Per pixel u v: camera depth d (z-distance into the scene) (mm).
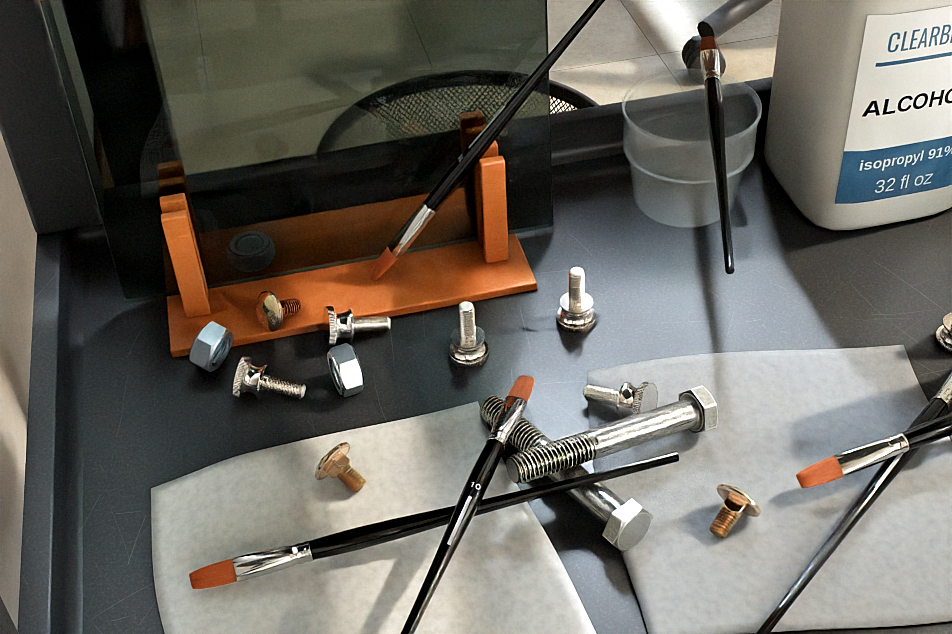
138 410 574
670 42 1750
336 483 533
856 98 592
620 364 582
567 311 594
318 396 575
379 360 591
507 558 499
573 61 1723
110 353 604
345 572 498
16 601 740
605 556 499
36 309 595
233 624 481
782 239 645
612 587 488
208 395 579
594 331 599
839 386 562
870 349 579
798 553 494
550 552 500
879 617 470
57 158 612
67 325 612
